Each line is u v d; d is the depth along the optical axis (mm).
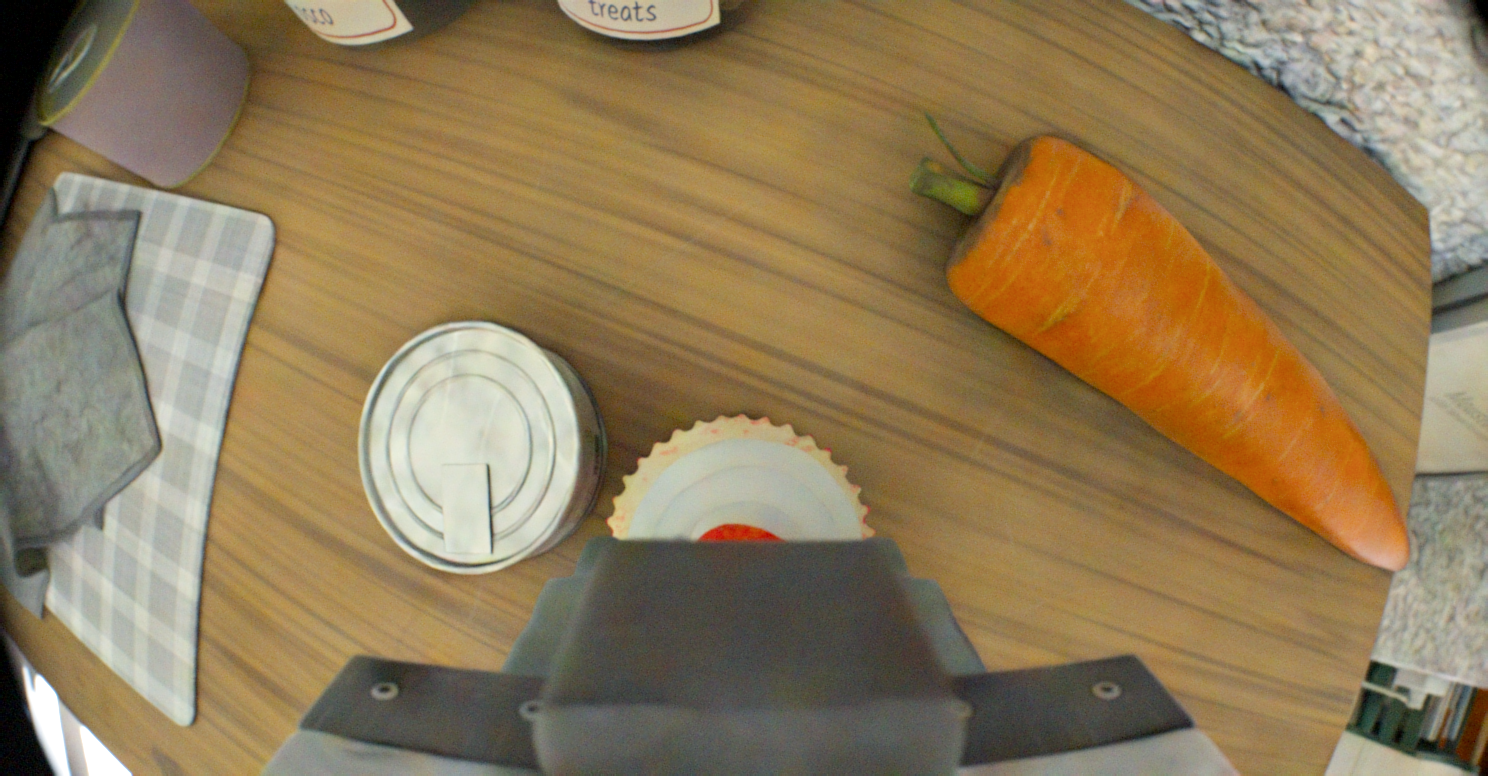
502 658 219
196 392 220
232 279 224
